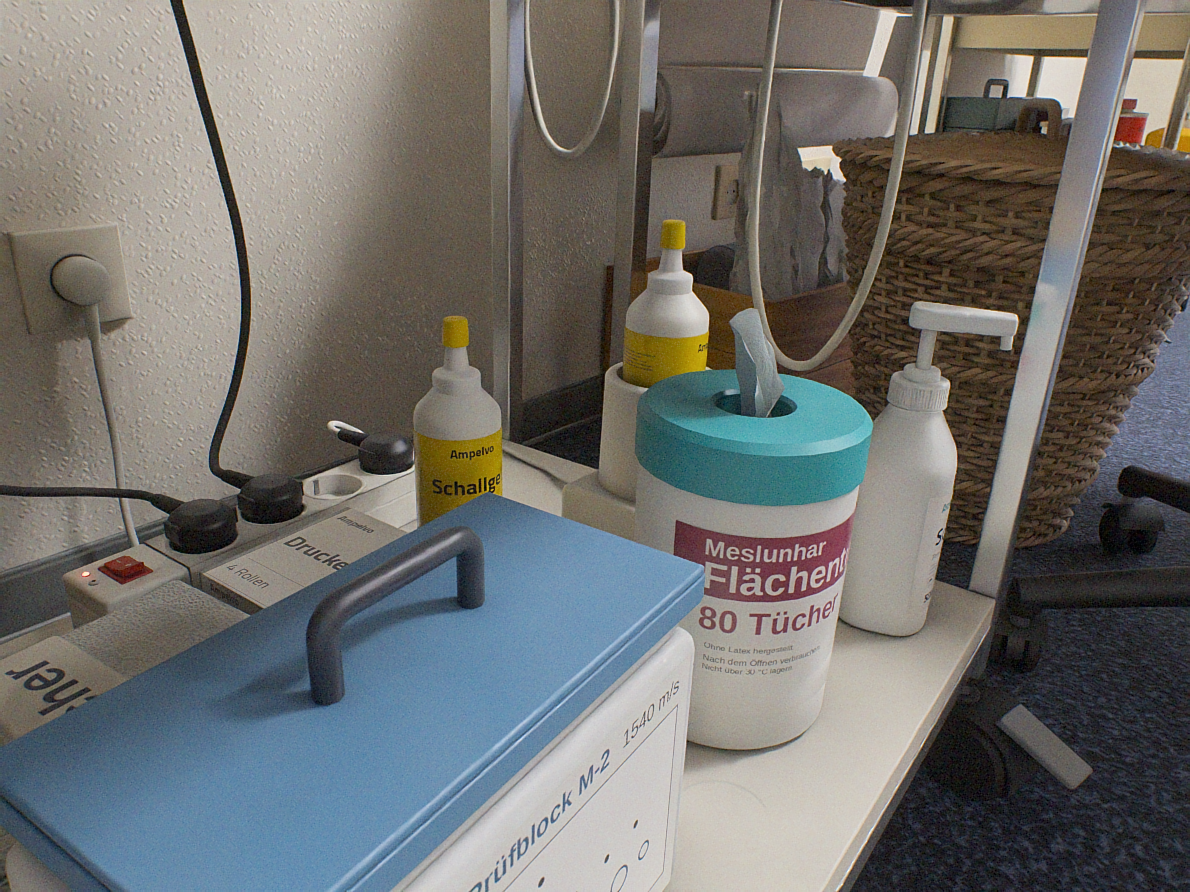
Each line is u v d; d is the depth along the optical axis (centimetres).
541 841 26.6
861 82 132.9
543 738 25.3
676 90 103.6
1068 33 162.4
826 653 46.2
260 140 83.6
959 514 98.6
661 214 132.6
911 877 58.3
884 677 52.2
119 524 83.6
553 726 25.6
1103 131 49.4
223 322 85.8
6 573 76.7
